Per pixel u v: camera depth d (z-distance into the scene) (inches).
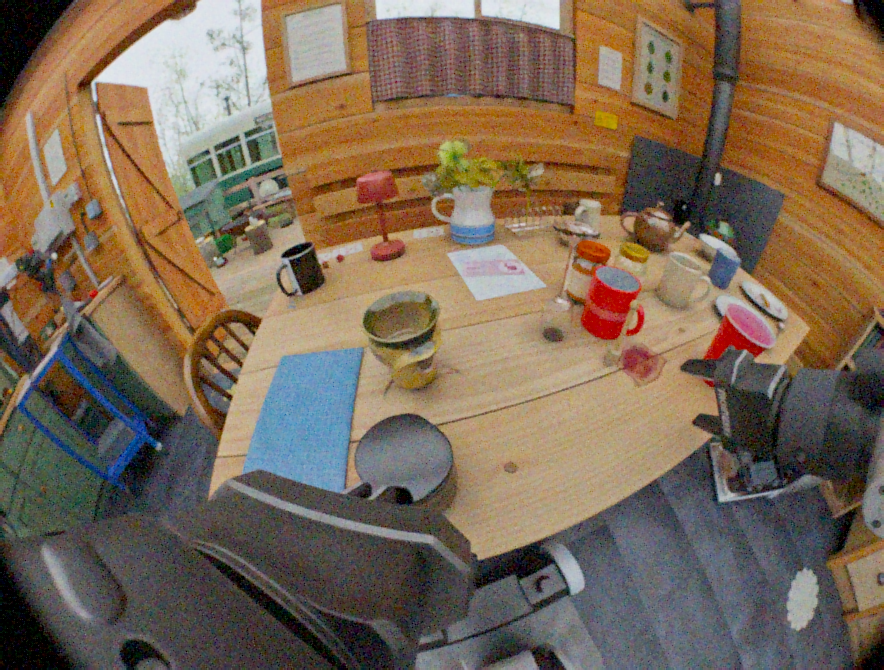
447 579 2.67
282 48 17.84
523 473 10.06
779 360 12.79
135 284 28.61
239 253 117.04
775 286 37.25
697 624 13.79
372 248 24.41
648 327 16.33
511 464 10.39
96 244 17.93
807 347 29.90
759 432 5.42
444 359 14.90
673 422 10.92
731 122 32.64
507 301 18.70
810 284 27.27
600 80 31.04
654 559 23.63
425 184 18.94
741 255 44.80
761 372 5.69
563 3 20.78
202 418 11.56
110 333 22.33
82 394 23.31
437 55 26.46
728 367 6.70
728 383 6.54
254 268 96.89
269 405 12.12
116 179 17.33
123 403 30.07
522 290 19.64
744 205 39.32
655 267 23.08
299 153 30.23
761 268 40.32
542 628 16.39
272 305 19.89
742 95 25.28
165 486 27.63
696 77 28.87
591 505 8.70
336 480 9.57
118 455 21.55
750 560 17.30
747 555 18.19
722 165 41.52
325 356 14.85
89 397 23.62
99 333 19.59
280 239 122.00
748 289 20.03
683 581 19.71
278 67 19.75
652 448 10.11
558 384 13.35
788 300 34.13
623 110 35.75
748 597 12.87
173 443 35.20
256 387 13.36
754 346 8.79
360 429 11.70
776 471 21.73
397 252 24.02
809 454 2.97
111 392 26.87
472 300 18.88
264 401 12.30
